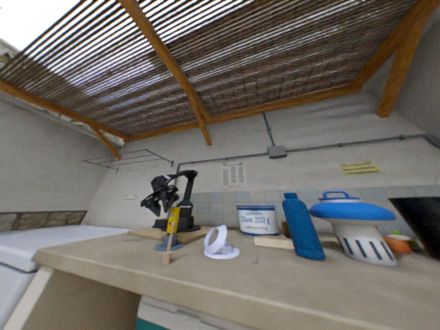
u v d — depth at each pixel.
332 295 0.186
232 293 0.190
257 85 1.034
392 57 0.765
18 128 1.036
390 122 0.820
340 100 1.032
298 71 0.925
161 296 0.216
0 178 0.923
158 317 0.330
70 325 0.359
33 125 1.111
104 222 1.169
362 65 0.892
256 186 0.884
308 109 1.090
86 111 1.294
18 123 1.040
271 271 0.254
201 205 0.935
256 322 0.167
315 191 0.746
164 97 1.135
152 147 1.563
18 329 0.291
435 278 0.232
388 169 0.696
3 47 1.064
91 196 1.400
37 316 0.314
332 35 0.716
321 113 1.026
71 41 0.712
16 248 0.496
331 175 0.770
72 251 0.357
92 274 0.278
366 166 0.734
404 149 0.720
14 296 0.378
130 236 0.538
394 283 0.216
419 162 0.669
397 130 0.782
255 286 0.205
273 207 0.610
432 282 0.220
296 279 0.226
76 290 0.382
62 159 1.241
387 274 0.245
